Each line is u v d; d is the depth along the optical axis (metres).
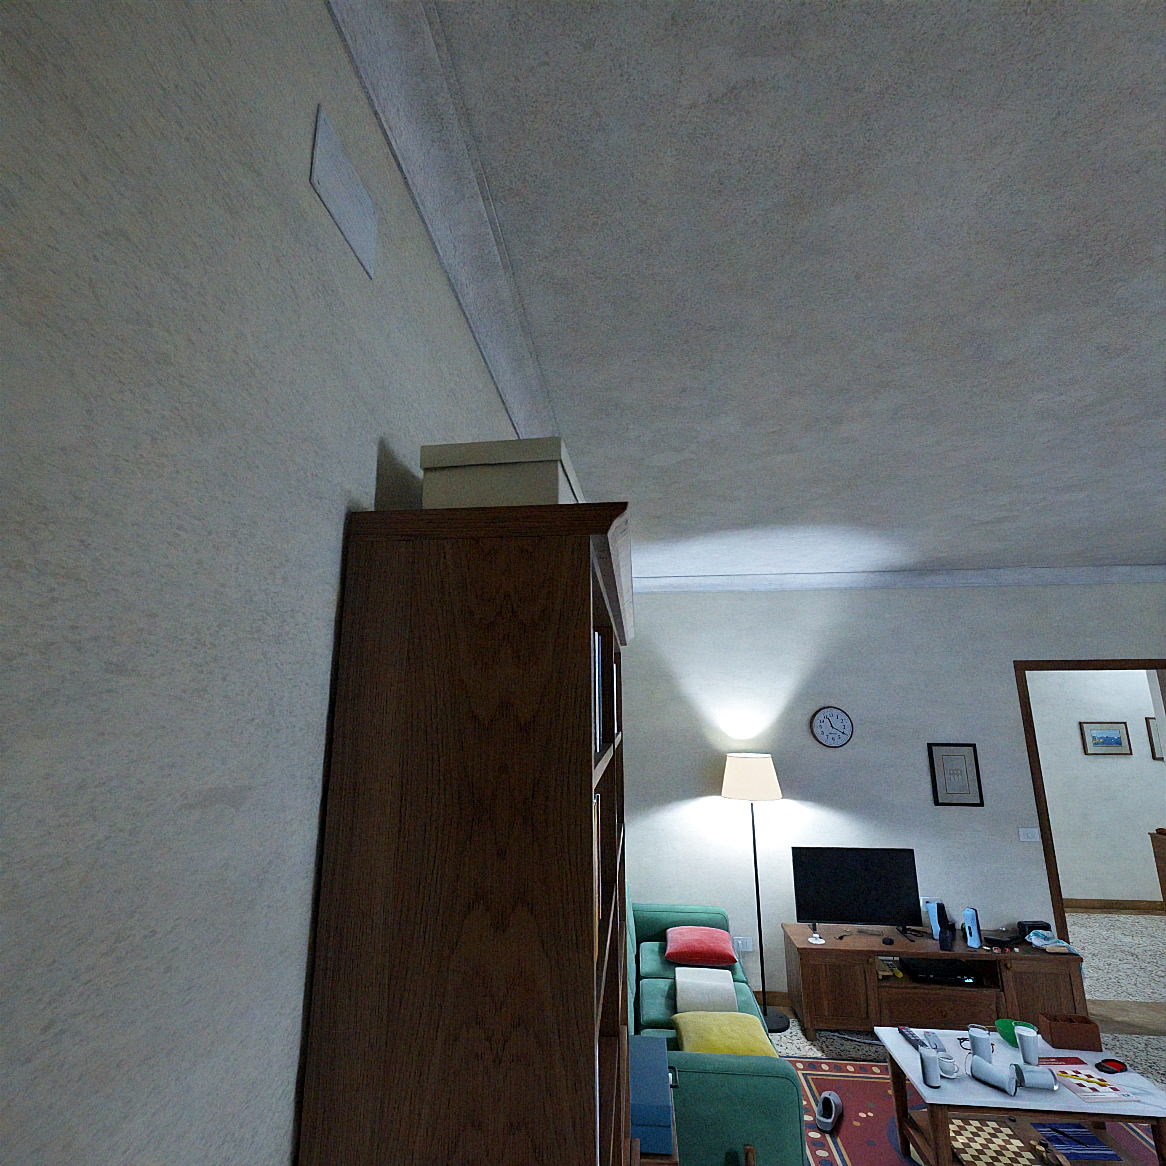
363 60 0.800
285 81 0.631
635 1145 1.632
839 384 1.772
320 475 0.682
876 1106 2.829
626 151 1.027
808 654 4.239
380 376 0.853
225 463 0.523
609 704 1.277
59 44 0.378
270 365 0.592
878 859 3.713
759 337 1.545
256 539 0.563
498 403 1.613
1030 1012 3.290
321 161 0.694
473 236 1.183
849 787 4.026
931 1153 2.328
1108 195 1.119
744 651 4.289
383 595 0.707
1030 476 2.487
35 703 0.353
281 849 0.590
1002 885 3.812
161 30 0.463
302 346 0.651
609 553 0.782
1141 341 1.568
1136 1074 2.333
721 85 0.919
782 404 1.888
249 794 0.544
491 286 1.324
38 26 0.365
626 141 1.009
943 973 3.419
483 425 1.443
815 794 4.039
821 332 1.526
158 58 0.459
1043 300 1.408
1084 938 4.878
